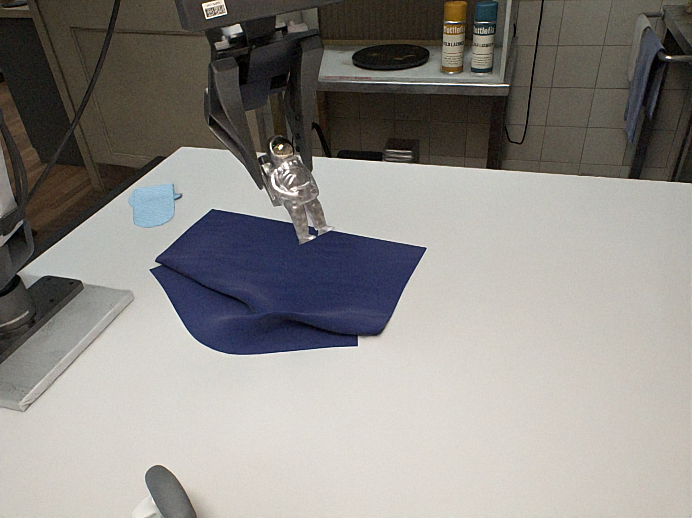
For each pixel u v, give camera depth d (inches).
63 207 116.66
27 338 28.92
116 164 113.13
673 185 38.78
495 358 26.57
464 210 37.90
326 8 82.38
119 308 31.03
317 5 16.90
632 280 30.68
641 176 89.86
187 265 33.48
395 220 37.42
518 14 81.90
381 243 35.16
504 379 25.48
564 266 32.09
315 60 18.90
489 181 41.03
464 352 27.02
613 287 30.30
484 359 26.56
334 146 102.03
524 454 22.26
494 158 72.61
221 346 28.27
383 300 30.55
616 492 20.76
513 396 24.65
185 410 25.20
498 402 24.43
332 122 99.50
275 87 21.49
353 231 36.63
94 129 110.02
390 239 35.56
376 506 20.86
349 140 100.53
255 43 17.96
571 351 26.64
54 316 30.37
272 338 28.63
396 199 39.75
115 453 23.57
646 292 29.79
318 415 24.47
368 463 22.36
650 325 27.75
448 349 27.25
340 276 32.60
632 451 22.10
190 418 24.81
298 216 20.21
